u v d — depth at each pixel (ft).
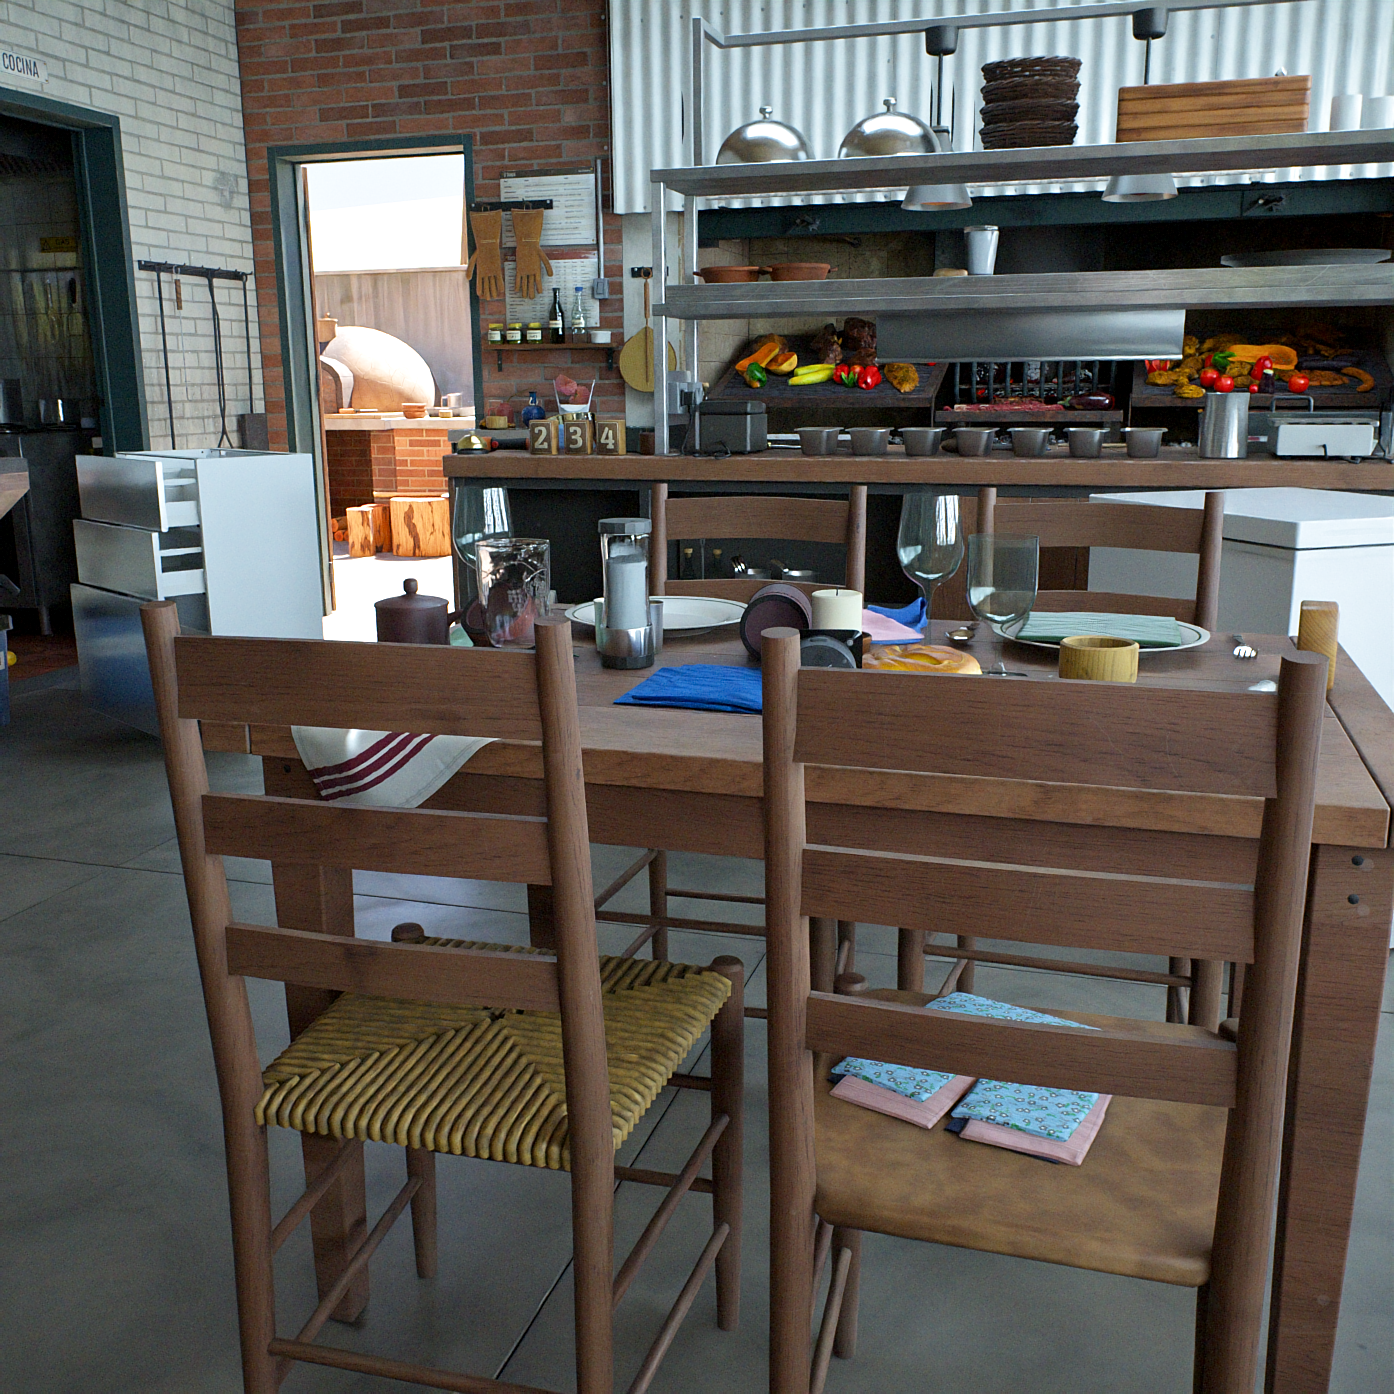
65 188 20.781
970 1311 5.411
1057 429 20.565
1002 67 10.469
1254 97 9.796
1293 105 9.743
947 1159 3.779
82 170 17.414
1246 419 10.514
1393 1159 6.429
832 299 10.925
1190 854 4.045
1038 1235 3.458
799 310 11.019
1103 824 3.893
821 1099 4.099
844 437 13.236
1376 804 3.685
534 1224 5.992
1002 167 10.554
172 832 11.264
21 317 21.517
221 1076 4.065
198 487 13.043
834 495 12.119
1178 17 15.647
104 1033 7.789
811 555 12.298
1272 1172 3.203
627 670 5.470
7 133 18.098
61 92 16.360
